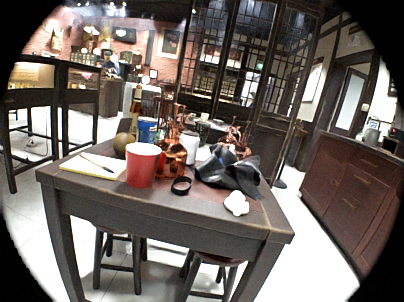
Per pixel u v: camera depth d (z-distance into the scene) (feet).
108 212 1.362
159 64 18.672
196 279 3.170
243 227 1.210
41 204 3.971
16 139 7.014
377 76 5.904
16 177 4.606
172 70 18.748
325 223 5.537
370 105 6.277
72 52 17.411
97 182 1.306
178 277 3.139
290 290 3.207
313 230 5.317
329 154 5.915
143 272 3.081
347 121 9.883
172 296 2.772
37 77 4.670
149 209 1.238
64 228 1.491
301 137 11.401
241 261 2.019
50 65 4.547
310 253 4.308
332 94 9.619
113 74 14.282
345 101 9.543
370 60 6.899
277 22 5.848
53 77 4.646
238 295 1.489
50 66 4.556
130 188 1.330
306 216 6.069
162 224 1.342
